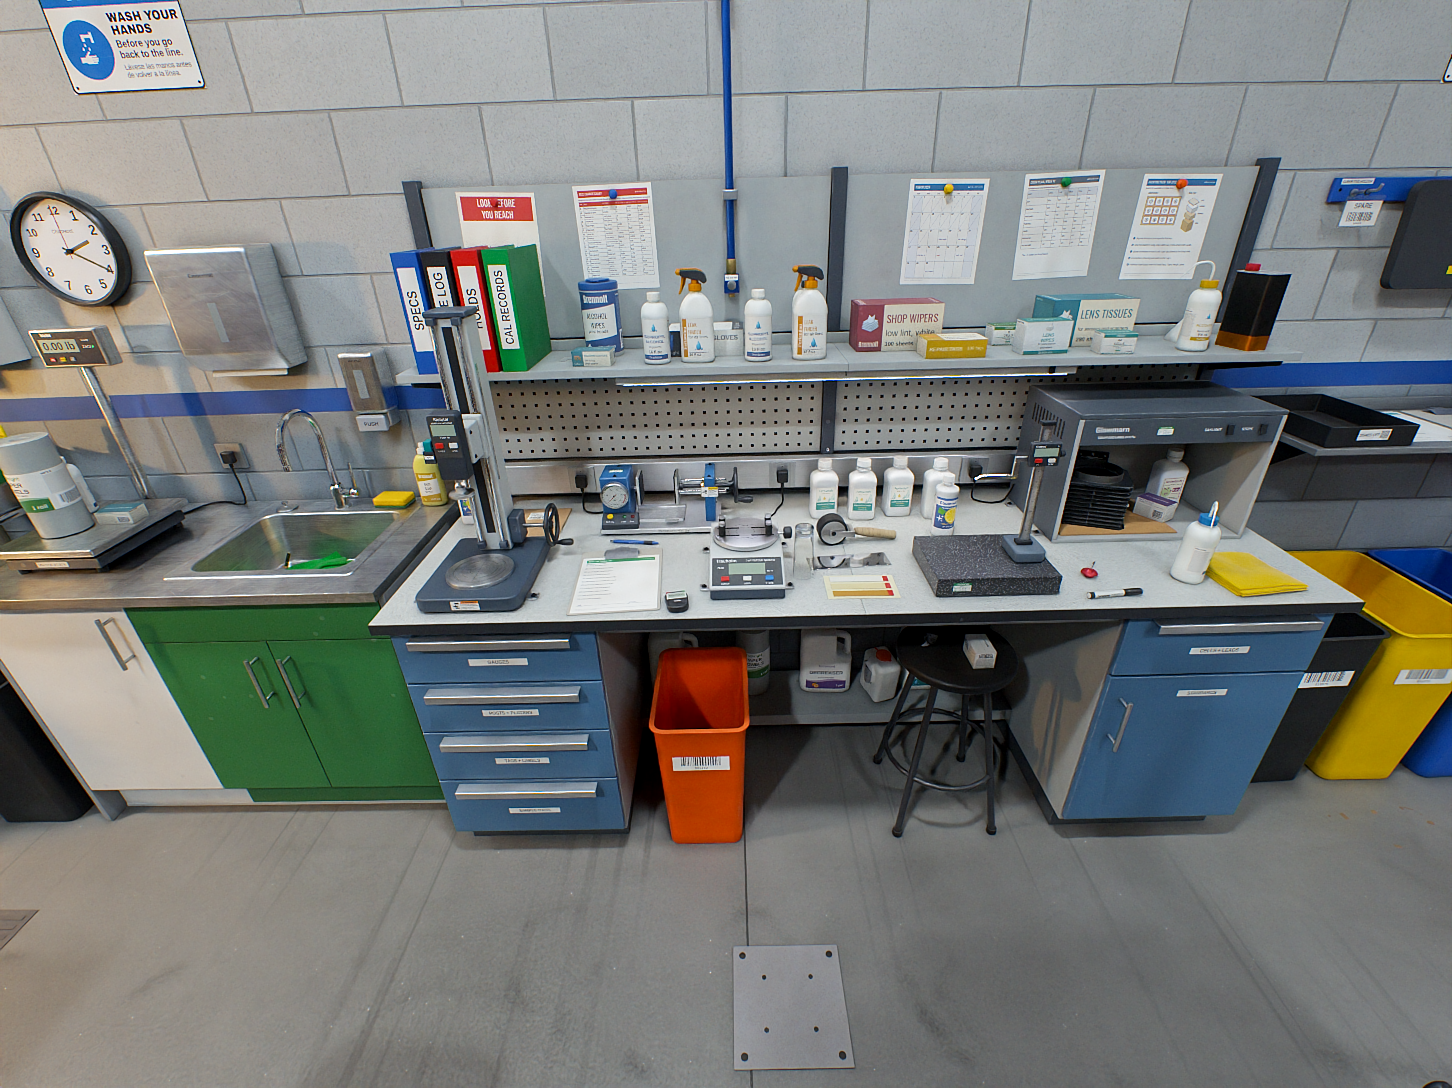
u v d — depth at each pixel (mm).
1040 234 1783
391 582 1728
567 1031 1536
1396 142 1703
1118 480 1791
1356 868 1843
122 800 2144
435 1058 1491
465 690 1648
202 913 1818
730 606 1556
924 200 1743
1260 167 1705
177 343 1948
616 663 1837
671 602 1542
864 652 2504
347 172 1737
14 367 1979
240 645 1765
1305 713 1971
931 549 1672
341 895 1860
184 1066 1482
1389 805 2030
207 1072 1471
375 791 2129
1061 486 1731
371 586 1665
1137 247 1798
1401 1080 1392
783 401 2005
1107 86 1648
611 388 1985
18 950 1729
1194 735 1740
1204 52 1613
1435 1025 1483
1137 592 1543
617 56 1619
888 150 1716
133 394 2021
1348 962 1616
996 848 1943
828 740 2357
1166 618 1556
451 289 1571
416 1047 1512
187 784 2023
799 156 1723
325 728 1910
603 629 1531
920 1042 1496
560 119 1682
